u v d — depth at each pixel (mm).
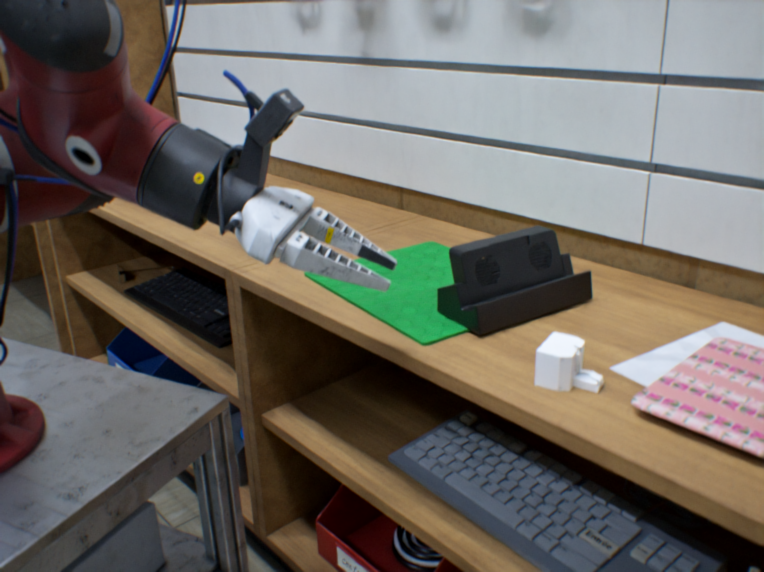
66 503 724
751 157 755
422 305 829
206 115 1613
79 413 884
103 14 516
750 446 540
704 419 576
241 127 1513
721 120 769
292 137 1381
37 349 1055
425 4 1040
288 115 593
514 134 980
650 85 818
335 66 1229
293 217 624
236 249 1052
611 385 656
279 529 1126
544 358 646
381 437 979
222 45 1485
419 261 969
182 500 1337
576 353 645
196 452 875
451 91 1046
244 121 1497
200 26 1532
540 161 959
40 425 843
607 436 581
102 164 591
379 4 1111
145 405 897
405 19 1078
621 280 894
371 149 1214
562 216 956
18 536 680
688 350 715
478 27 979
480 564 754
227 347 1250
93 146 573
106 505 753
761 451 534
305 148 1358
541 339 748
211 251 1047
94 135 573
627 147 859
